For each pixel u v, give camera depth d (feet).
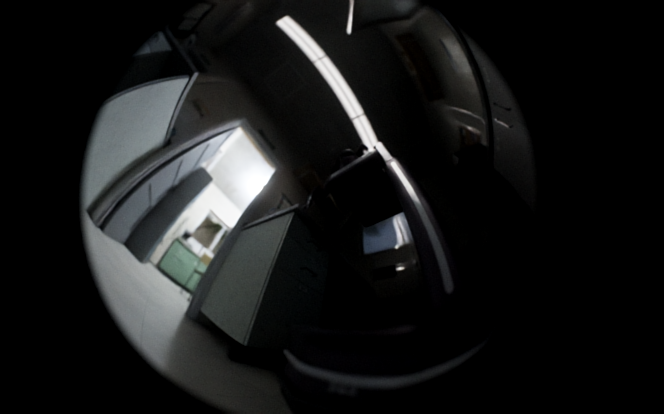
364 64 5.105
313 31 4.123
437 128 5.442
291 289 2.066
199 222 10.680
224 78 4.776
